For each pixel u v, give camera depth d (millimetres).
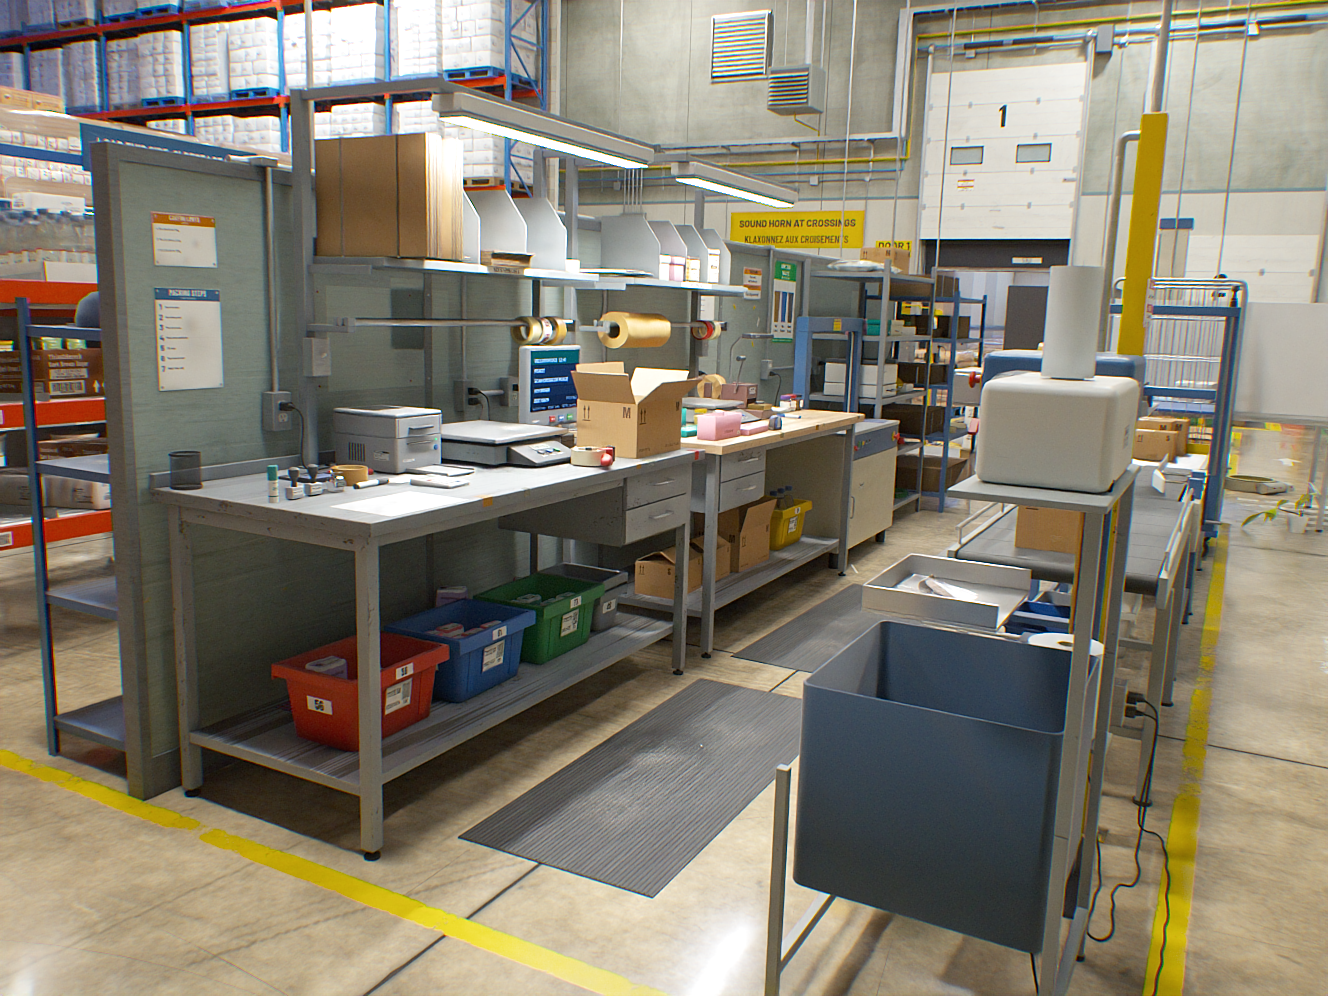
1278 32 16712
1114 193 2768
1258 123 17004
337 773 2806
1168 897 2707
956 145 19147
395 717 3060
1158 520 3762
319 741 2985
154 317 2912
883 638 2524
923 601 2660
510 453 3510
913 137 19562
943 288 7999
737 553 5097
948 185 19308
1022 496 1793
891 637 2522
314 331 3296
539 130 3311
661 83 21779
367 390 3649
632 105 22155
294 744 2980
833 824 2079
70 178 11410
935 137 19299
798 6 20231
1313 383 7549
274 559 3372
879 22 19565
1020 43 18351
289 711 3214
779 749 3539
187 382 3021
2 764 3250
